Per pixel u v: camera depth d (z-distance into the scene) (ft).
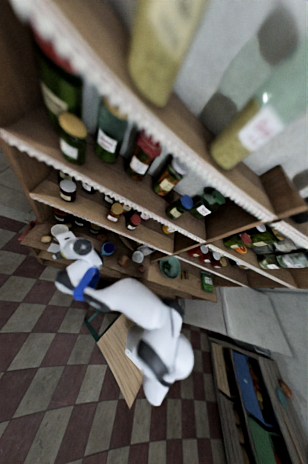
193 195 2.517
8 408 3.705
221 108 1.508
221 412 5.893
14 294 4.270
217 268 3.710
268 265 2.841
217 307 5.037
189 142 1.166
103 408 4.374
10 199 5.157
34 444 3.745
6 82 1.311
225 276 3.747
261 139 1.100
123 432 4.455
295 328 5.638
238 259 2.678
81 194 2.506
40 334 4.218
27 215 5.181
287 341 5.692
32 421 3.795
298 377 5.349
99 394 4.410
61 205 2.244
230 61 1.300
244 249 2.667
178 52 0.867
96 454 4.123
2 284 4.247
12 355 3.911
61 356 4.266
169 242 3.171
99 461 4.123
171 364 1.423
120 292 1.435
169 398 5.287
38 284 4.572
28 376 3.922
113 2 1.222
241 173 1.627
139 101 0.954
